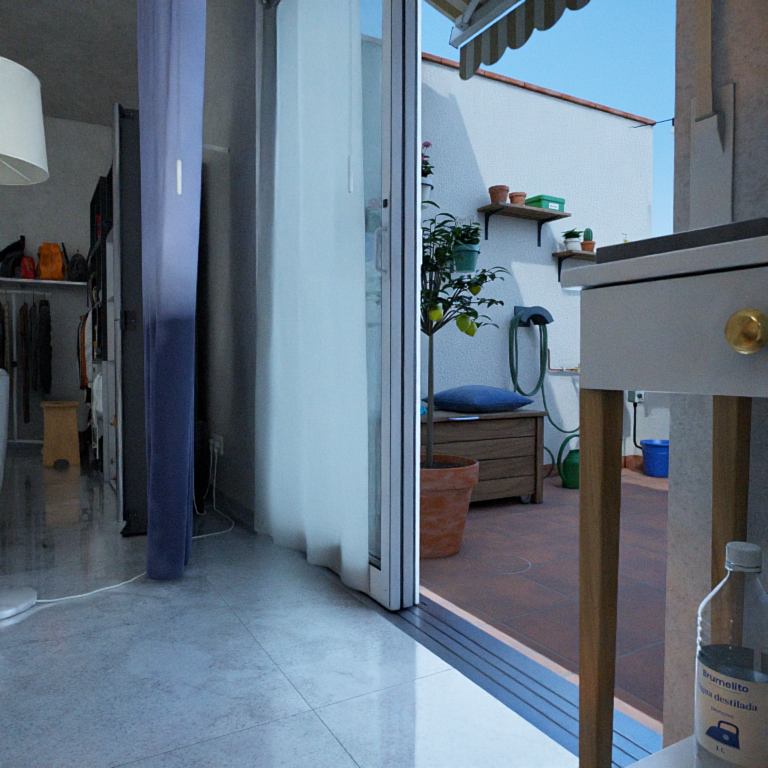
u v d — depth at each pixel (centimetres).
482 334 351.8
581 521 65.6
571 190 382.4
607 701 64.9
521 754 110.9
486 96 348.0
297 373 223.2
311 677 138.1
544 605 179.3
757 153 77.3
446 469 215.0
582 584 65.6
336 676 138.5
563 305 382.0
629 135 406.7
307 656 147.9
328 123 196.5
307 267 207.0
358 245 180.2
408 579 175.1
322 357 204.6
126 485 249.2
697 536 85.2
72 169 514.0
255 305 250.7
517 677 137.6
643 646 153.2
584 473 65.1
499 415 291.7
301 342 221.6
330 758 109.7
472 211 345.7
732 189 79.9
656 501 313.4
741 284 48.7
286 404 225.4
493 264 354.1
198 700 128.4
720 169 81.0
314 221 204.7
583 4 243.7
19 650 150.1
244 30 258.6
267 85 244.9
